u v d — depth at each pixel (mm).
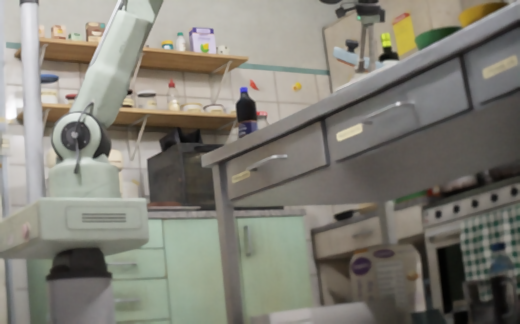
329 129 2024
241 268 3709
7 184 3957
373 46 2186
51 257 2139
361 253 2471
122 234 1899
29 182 2248
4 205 3912
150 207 3605
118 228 1899
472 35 1611
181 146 3941
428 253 3801
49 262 3577
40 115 2323
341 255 4427
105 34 2319
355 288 2472
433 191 4612
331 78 5083
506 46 1554
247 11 4995
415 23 4474
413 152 1951
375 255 2434
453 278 3634
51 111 3997
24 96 2336
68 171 2033
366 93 1887
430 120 1723
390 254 2455
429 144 1882
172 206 3730
